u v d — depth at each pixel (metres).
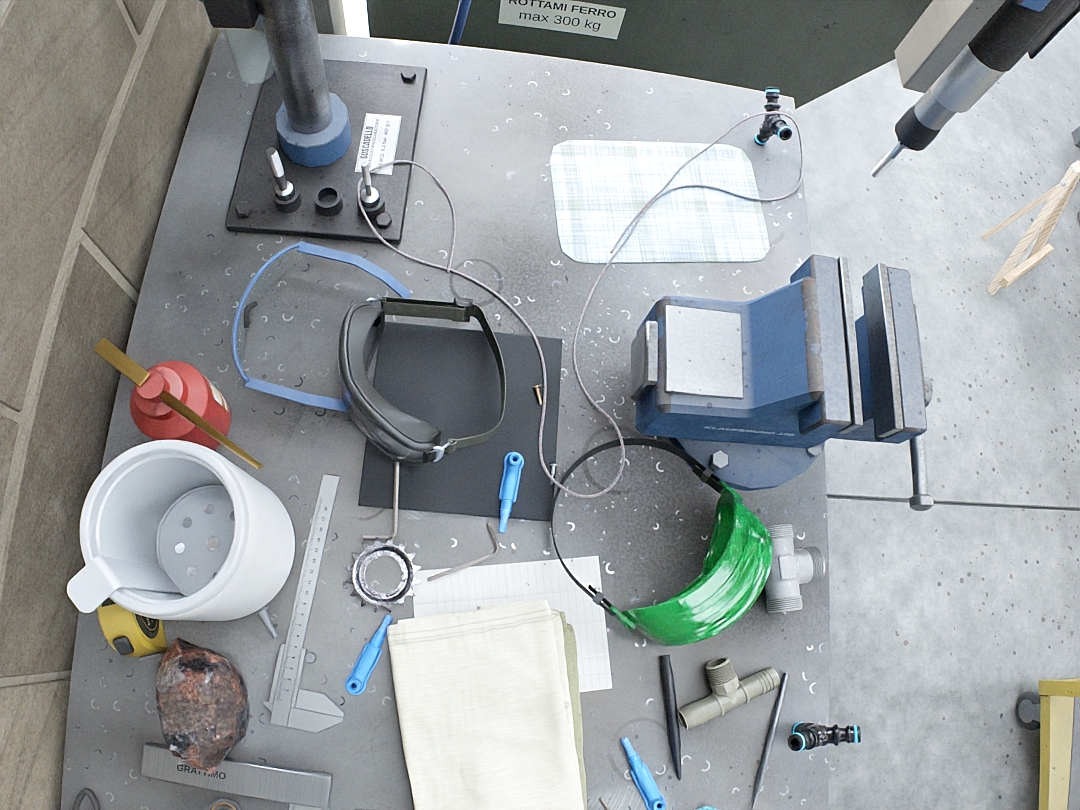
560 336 0.747
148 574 0.533
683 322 0.624
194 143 0.754
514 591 0.670
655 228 0.797
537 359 0.732
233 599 0.511
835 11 1.036
